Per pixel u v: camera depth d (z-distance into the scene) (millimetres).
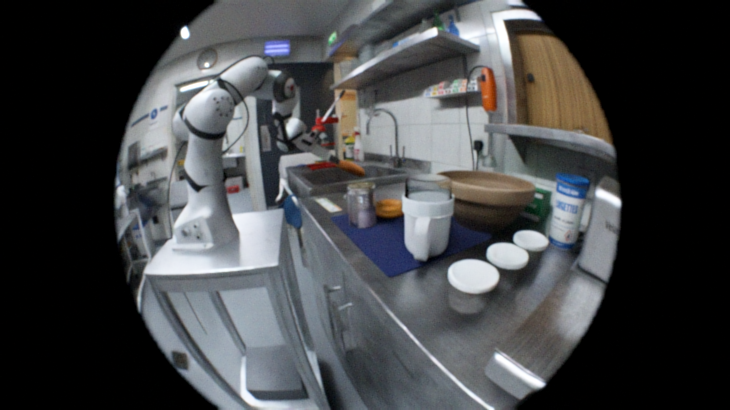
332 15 1980
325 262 681
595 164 454
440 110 1095
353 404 784
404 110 1365
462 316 296
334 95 2746
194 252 475
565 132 437
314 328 1294
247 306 1446
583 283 208
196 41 1585
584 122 515
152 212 2097
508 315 278
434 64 1043
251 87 578
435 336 267
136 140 1718
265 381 667
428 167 1233
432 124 1172
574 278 228
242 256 471
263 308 1444
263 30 2036
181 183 1856
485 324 272
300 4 1612
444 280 387
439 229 430
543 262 389
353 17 1686
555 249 426
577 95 501
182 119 423
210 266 421
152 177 2014
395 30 1187
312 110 2681
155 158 1985
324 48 2491
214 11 1095
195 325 1147
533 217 604
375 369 452
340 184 1039
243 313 1369
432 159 1228
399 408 365
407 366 304
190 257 449
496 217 493
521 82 714
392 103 1463
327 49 2401
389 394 402
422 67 1128
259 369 723
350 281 484
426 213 416
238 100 553
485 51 751
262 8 1492
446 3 769
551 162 632
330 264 625
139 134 1729
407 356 299
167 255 444
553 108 638
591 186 465
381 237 567
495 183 673
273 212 762
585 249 233
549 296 214
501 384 147
